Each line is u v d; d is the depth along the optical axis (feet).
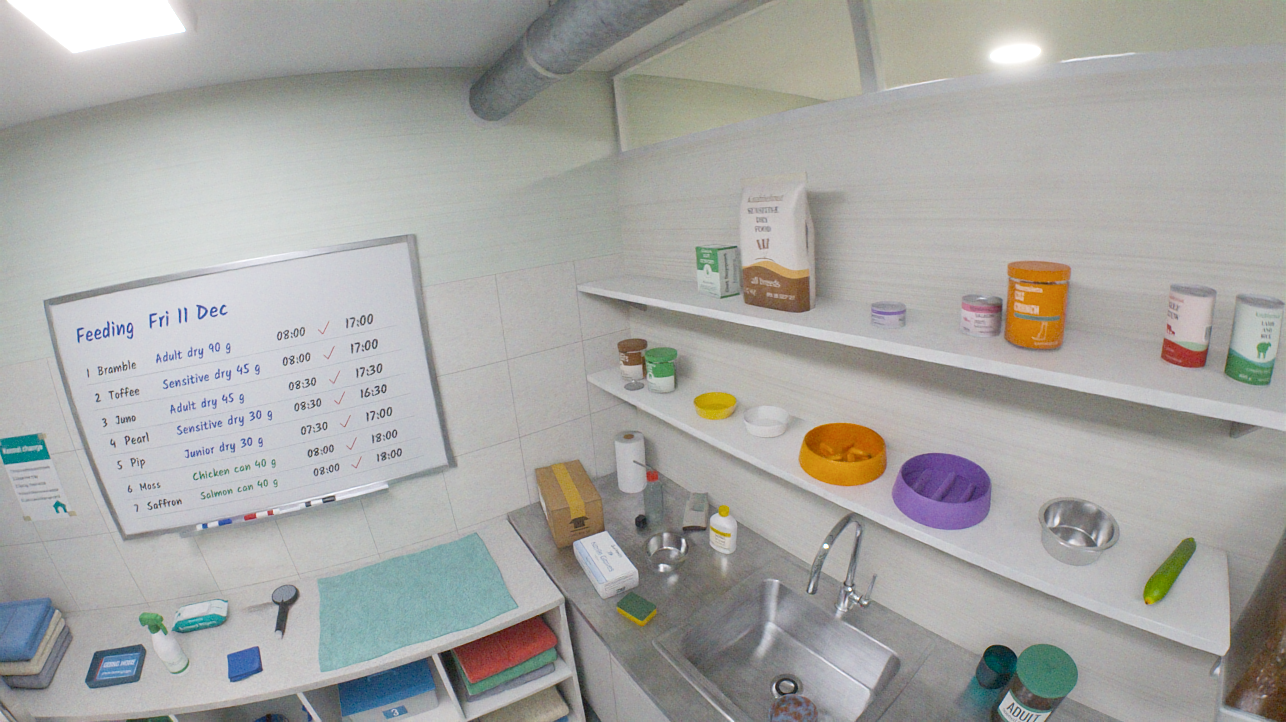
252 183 3.781
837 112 2.952
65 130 2.778
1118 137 1.364
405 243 4.512
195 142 3.468
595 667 4.013
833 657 2.963
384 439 4.542
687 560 4.119
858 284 3.067
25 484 2.637
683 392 4.666
